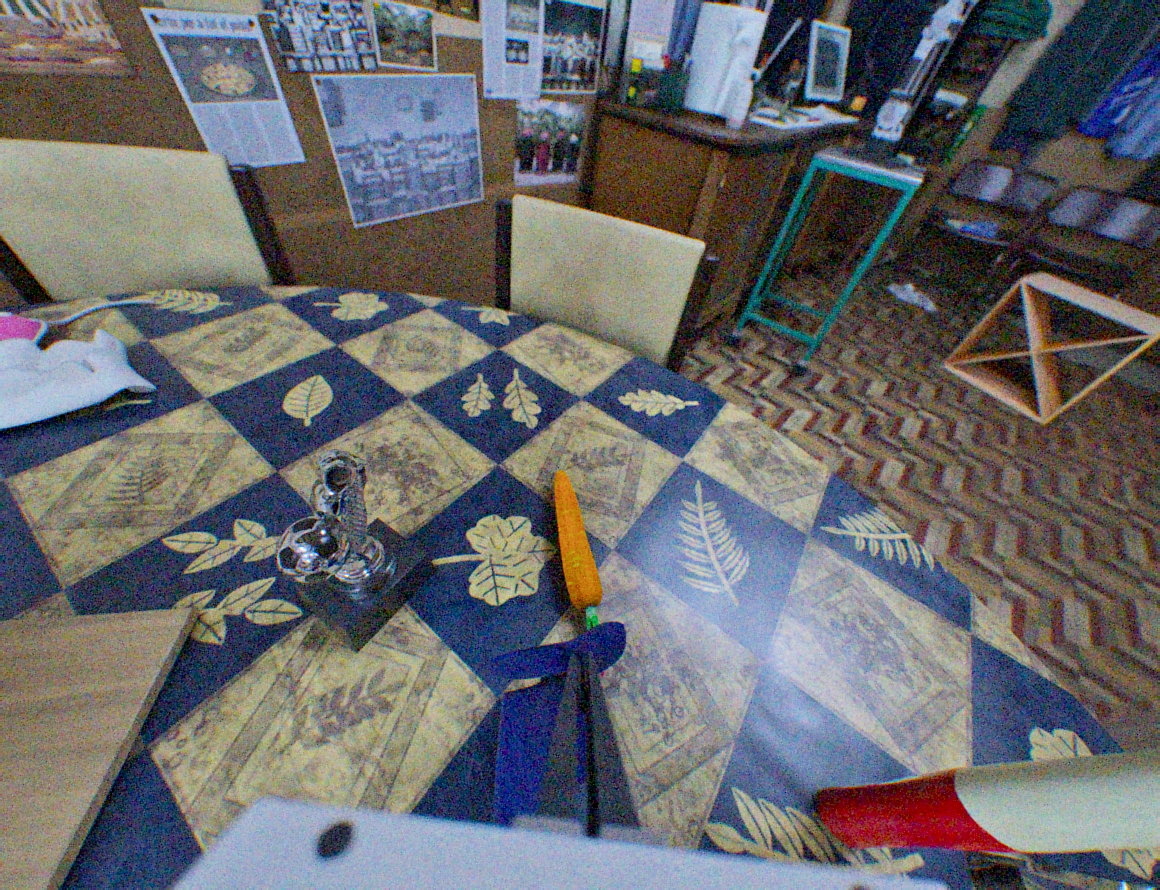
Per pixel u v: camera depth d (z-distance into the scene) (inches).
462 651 12.38
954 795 7.54
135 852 8.84
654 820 10.28
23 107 23.86
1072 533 59.95
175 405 17.56
